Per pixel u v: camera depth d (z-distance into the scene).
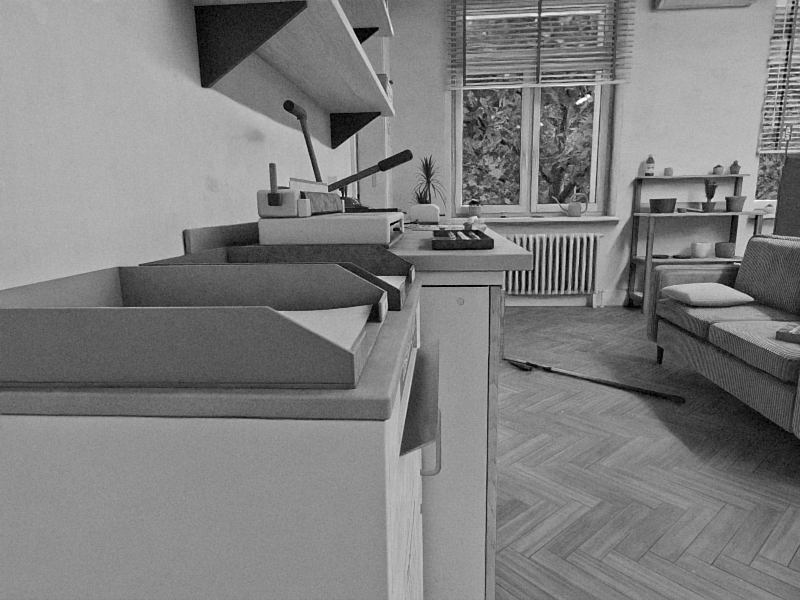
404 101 4.529
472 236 1.091
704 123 4.378
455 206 4.901
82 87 0.647
